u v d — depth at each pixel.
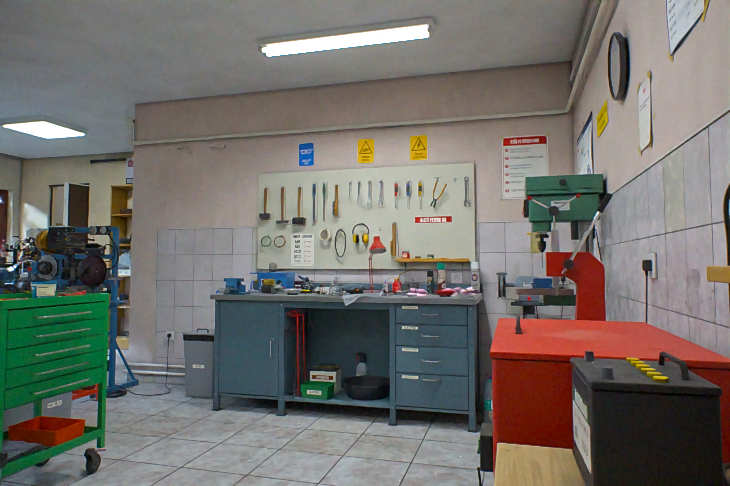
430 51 3.858
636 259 2.035
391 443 3.226
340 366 4.088
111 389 4.532
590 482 0.795
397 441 3.262
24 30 3.515
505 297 4.075
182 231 4.896
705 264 1.308
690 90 1.396
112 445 3.194
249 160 4.747
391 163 4.384
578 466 0.899
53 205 7.701
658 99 1.698
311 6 3.187
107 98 4.945
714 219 1.246
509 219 4.100
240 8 3.212
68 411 3.577
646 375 0.818
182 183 4.925
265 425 3.593
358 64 4.107
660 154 1.685
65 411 3.553
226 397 4.349
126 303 7.151
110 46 3.770
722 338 1.210
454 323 3.518
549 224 2.755
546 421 1.106
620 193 2.313
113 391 4.448
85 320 2.681
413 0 3.115
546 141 4.055
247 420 3.705
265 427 3.545
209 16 3.315
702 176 1.319
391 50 3.840
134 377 4.813
